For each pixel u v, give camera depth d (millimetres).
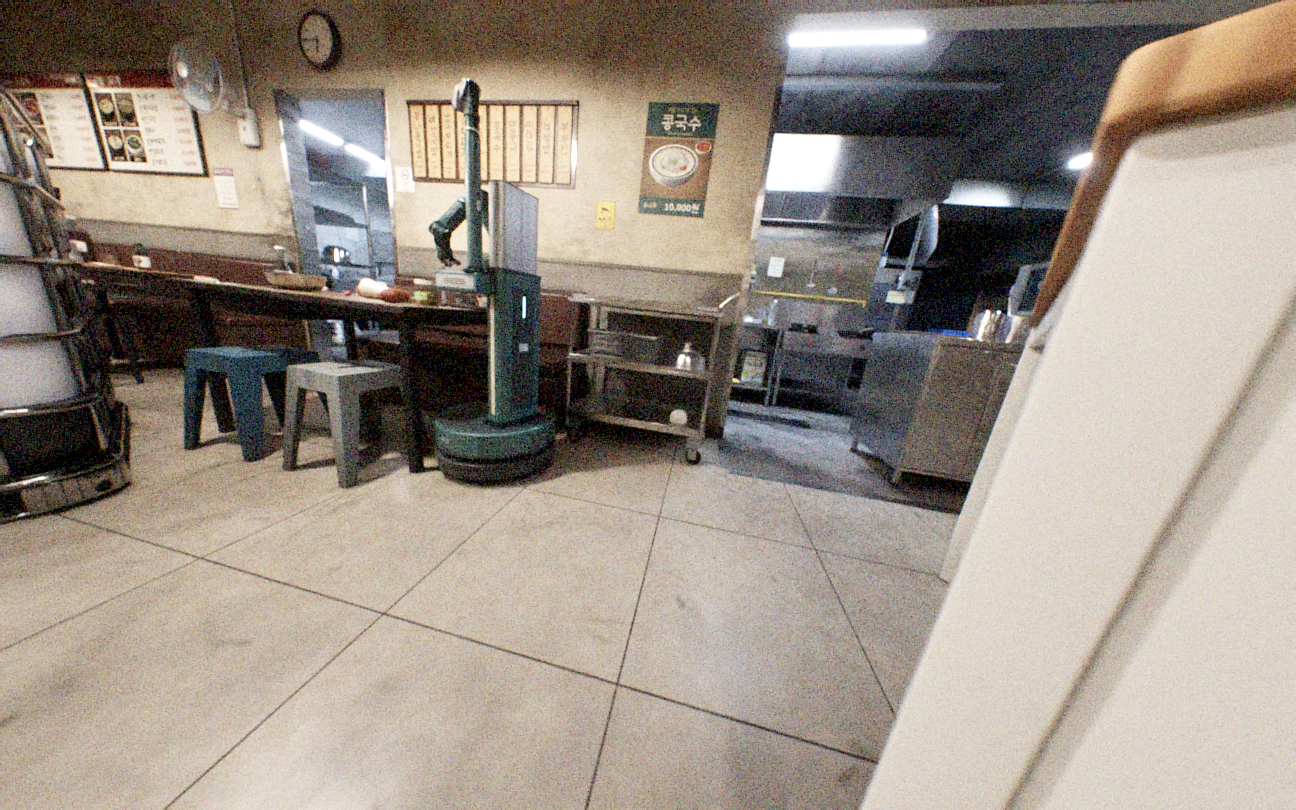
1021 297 3715
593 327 2161
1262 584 117
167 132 2437
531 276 1307
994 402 1510
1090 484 142
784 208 3252
